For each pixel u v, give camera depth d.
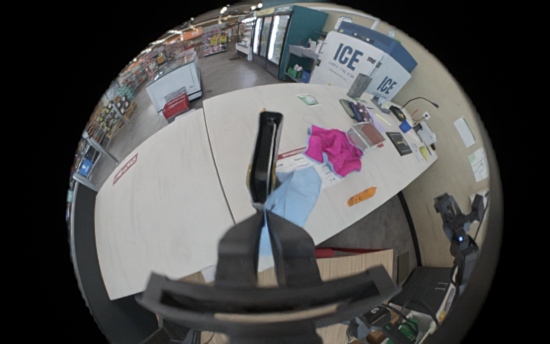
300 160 0.375
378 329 0.264
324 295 0.058
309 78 1.293
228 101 0.393
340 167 0.389
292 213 0.319
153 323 0.342
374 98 0.564
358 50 0.393
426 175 1.025
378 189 0.409
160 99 0.904
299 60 1.374
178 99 1.167
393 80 0.557
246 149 0.358
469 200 0.438
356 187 0.392
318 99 0.469
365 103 0.559
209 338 0.328
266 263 0.309
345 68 0.686
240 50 1.810
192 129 0.346
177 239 0.281
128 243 0.234
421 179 1.124
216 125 0.361
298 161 0.374
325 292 0.058
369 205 0.388
